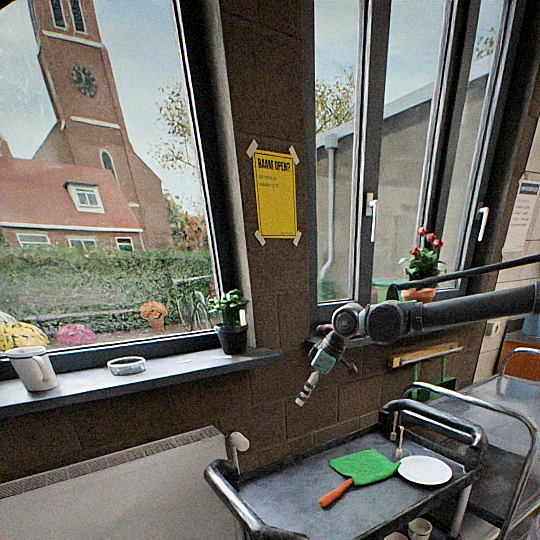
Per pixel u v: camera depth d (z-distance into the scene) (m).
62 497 0.926
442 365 1.827
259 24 0.917
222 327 1.135
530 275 2.167
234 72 0.922
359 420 1.783
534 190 1.841
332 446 1.217
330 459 1.161
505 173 1.719
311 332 1.512
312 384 0.960
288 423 1.511
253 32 0.915
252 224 1.093
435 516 1.634
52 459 1.036
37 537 0.932
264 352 1.216
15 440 0.963
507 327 2.224
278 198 1.102
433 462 1.103
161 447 1.113
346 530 0.862
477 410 1.433
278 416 1.462
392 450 1.204
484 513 1.274
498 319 2.163
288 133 1.050
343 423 1.719
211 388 1.235
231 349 1.182
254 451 1.468
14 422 0.945
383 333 0.806
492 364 2.353
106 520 1.023
